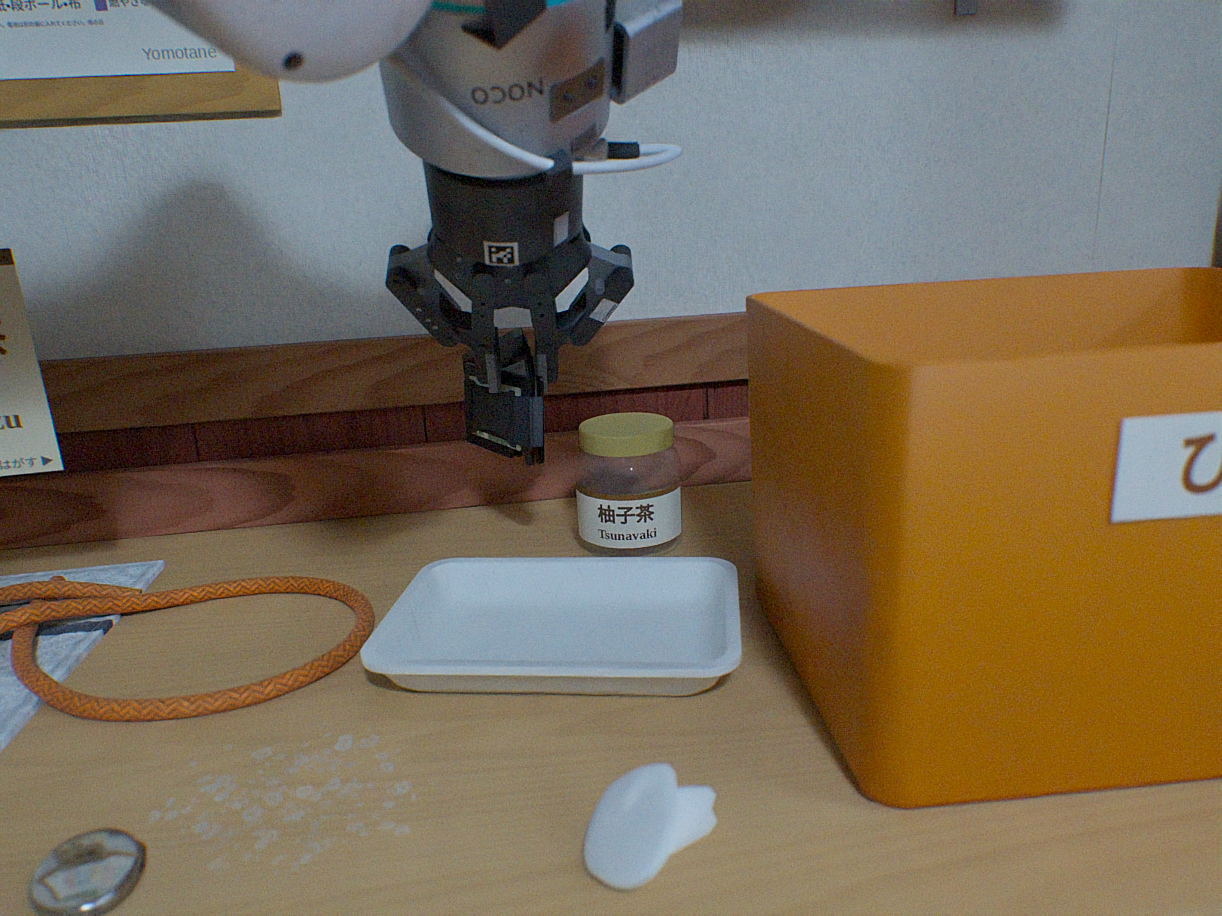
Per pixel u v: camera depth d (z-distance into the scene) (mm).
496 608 507
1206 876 297
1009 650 313
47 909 299
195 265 626
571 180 411
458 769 372
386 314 653
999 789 331
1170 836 315
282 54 254
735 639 417
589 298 496
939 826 326
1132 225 710
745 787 352
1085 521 300
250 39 244
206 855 331
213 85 590
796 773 359
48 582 522
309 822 345
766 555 463
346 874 318
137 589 535
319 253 635
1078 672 318
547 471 680
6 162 593
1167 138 694
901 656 311
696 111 642
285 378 638
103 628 505
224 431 653
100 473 638
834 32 639
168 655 480
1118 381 285
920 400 282
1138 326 487
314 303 644
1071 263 712
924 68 654
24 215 603
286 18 247
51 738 410
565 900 301
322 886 313
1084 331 485
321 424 661
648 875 292
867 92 654
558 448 676
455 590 517
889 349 479
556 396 679
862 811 336
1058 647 314
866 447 299
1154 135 692
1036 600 308
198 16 234
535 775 366
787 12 631
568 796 352
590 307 491
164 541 644
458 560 522
